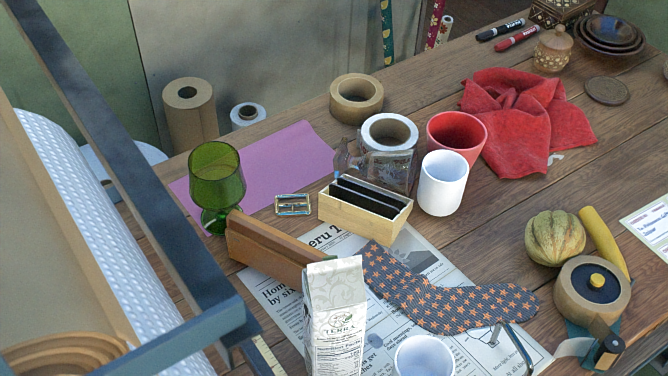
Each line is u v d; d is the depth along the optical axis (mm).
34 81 1581
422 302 1056
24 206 464
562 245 1058
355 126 1338
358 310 816
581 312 1010
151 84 1784
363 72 2267
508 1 3135
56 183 785
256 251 1041
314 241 1139
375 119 1282
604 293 1026
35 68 1561
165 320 704
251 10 1822
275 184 1225
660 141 1334
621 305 1005
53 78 516
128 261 748
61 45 539
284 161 1265
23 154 535
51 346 388
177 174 1236
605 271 1054
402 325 1033
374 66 2281
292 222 1166
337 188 1143
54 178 791
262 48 1933
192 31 1753
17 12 569
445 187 1112
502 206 1205
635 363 1567
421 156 1286
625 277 1040
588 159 1293
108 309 447
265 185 1222
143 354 334
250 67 1952
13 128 565
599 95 1410
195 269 395
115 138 469
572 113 1344
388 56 2147
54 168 809
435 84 1435
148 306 701
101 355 427
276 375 966
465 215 1188
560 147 1307
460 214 1189
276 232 1016
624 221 1187
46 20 562
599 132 1347
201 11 1729
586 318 1014
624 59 1516
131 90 1759
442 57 1501
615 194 1233
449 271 1105
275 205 1184
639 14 2737
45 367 398
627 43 1464
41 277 416
